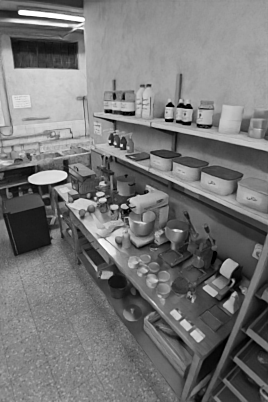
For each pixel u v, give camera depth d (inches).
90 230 74.24
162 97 65.47
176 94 59.50
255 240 51.09
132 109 71.21
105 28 80.87
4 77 134.02
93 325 77.98
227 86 47.73
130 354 68.75
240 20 41.16
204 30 48.41
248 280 54.02
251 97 43.97
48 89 152.95
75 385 60.06
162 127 54.73
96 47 89.60
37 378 61.18
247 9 39.35
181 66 56.73
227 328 42.57
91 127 111.67
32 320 78.90
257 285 30.83
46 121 160.41
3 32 123.90
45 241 117.45
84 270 103.13
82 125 177.14
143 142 78.68
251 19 39.38
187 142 61.76
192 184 52.13
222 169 50.29
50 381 60.67
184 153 63.71
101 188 91.73
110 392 58.68
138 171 85.70
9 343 70.44
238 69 44.60
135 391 58.99
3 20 100.21
